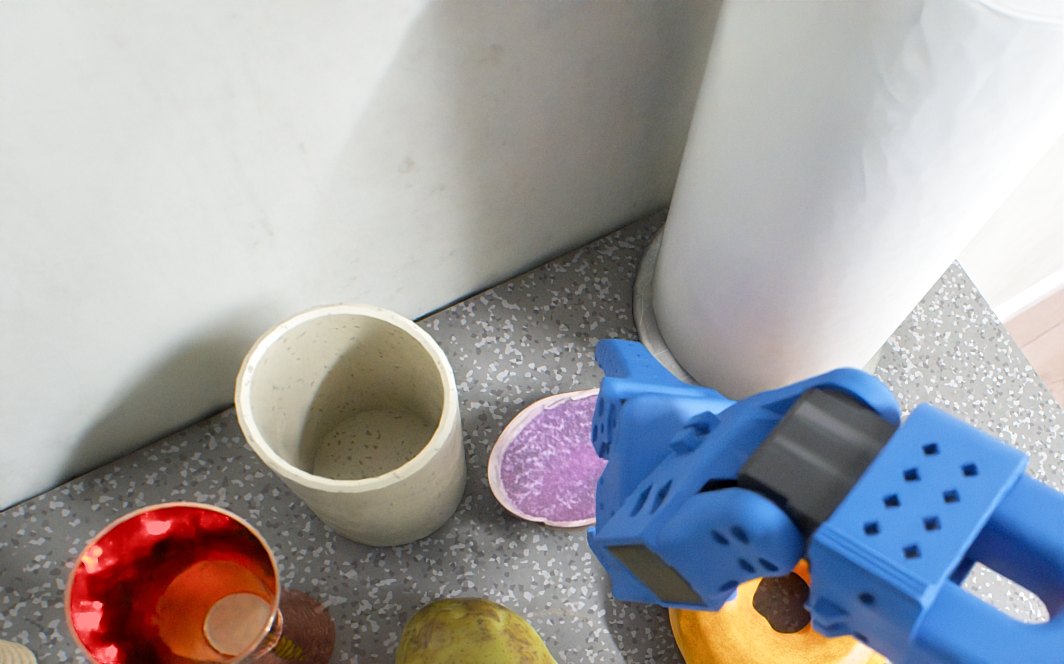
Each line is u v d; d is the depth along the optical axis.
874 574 0.181
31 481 0.330
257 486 0.355
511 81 0.295
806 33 0.219
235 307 0.312
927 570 0.182
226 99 0.235
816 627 0.204
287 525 0.354
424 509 0.331
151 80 0.218
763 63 0.239
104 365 0.298
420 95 0.276
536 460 0.361
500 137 0.317
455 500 0.360
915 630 0.185
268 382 0.296
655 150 0.387
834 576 0.187
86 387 0.303
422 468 0.291
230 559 0.278
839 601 0.194
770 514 0.195
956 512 0.188
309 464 0.351
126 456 0.345
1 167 0.214
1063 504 0.197
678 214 0.336
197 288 0.292
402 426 0.370
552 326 0.403
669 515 0.221
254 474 0.356
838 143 0.241
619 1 0.292
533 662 0.327
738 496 0.198
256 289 0.310
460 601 0.331
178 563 0.272
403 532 0.344
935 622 0.186
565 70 0.306
